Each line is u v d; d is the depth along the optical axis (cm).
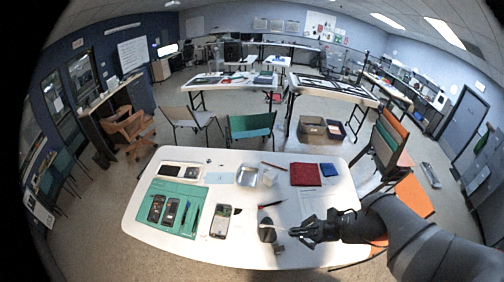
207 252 46.1
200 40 468.4
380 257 104.0
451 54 153.4
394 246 19.6
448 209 135.0
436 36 139.5
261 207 61.4
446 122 238.8
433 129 294.0
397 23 232.8
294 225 58.2
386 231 28.7
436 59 220.6
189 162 75.1
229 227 54.8
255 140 203.4
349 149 209.9
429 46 227.5
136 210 49.9
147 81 205.1
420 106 340.4
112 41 138.5
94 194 99.9
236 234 53.1
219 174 72.2
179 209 55.9
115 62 184.5
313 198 67.8
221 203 61.7
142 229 44.9
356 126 259.3
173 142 186.9
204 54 519.8
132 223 44.9
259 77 171.7
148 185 60.8
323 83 179.1
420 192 70.6
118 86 129.4
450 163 227.6
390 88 264.3
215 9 375.6
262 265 45.8
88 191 97.5
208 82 160.1
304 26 450.0
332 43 491.6
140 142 163.3
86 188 98.5
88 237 59.2
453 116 215.3
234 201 63.2
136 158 150.3
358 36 451.1
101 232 74.6
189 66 465.4
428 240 13.6
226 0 339.0
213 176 70.9
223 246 49.0
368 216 33.0
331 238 38.5
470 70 106.8
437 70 232.4
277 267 45.7
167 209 54.4
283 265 46.4
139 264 74.2
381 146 106.2
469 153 160.8
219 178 70.5
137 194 55.7
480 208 101.3
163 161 71.6
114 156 138.8
